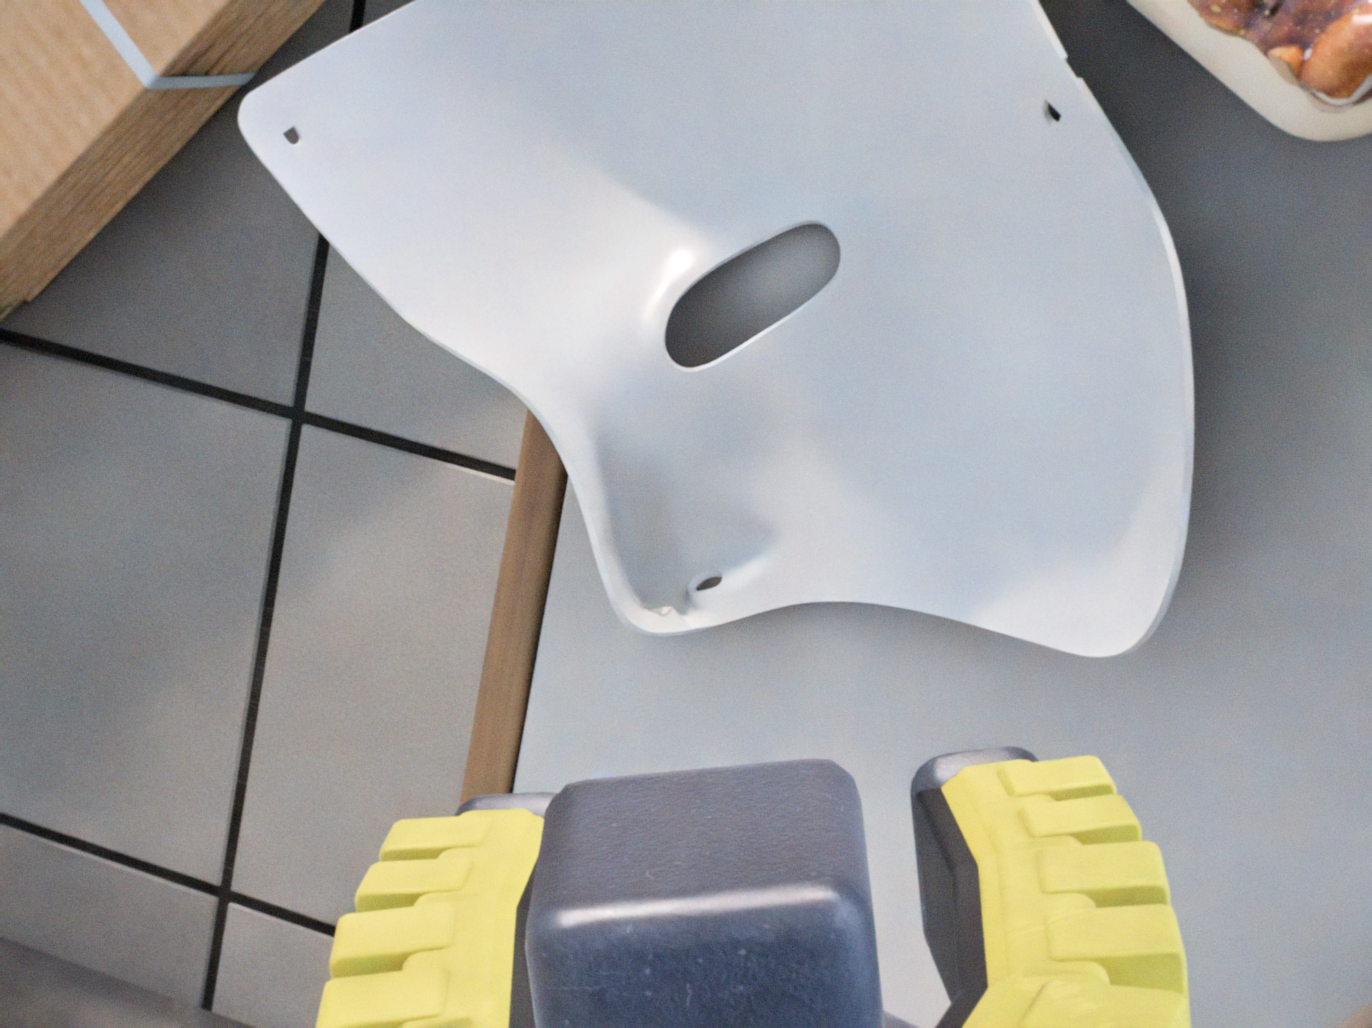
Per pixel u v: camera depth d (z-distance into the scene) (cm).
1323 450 50.9
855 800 20.1
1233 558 51.8
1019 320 51.8
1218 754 52.5
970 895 26.7
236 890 171.3
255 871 170.6
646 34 53.7
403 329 161.1
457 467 161.2
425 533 162.6
